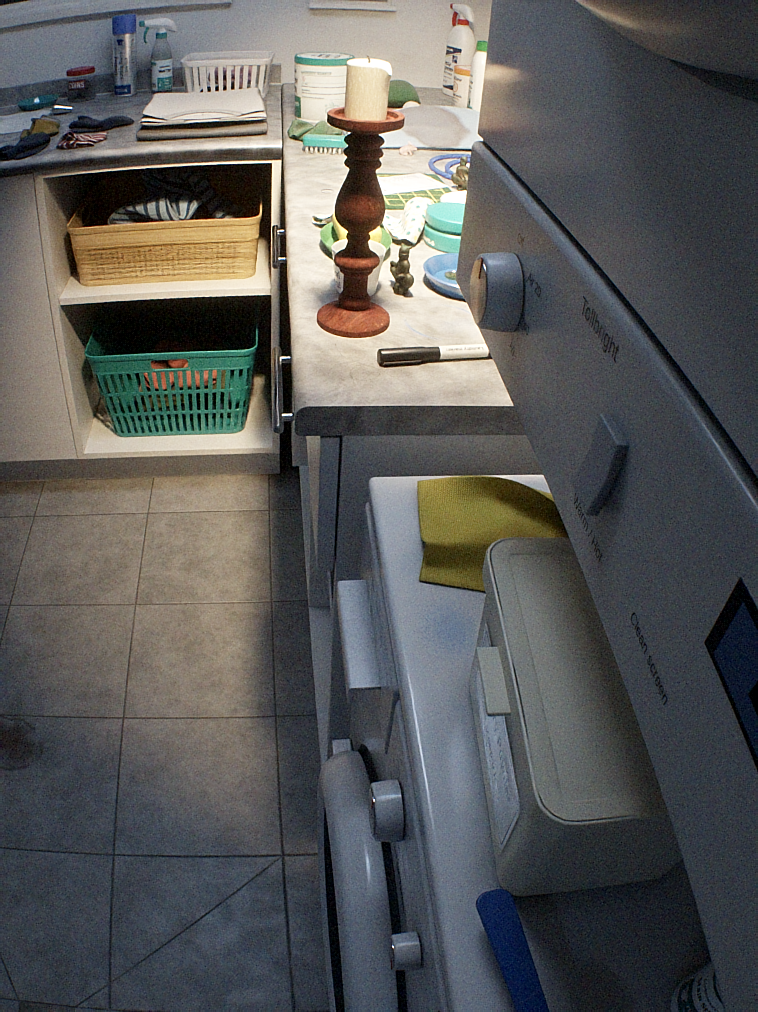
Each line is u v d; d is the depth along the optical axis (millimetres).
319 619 1509
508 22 395
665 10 154
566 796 336
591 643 406
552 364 375
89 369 1875
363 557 729
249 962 1109
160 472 1981
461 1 1725
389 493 678
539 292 386
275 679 1548
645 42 191
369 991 545
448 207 968
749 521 211
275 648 1607
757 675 203
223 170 2004
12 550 1762
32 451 1806
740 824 206
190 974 1082
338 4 1696
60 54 1702
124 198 1782
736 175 203
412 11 1741
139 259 1562
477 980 375
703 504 238
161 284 1604
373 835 524
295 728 1465
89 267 1558
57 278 1530
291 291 860
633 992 365
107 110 1611
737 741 213
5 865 1183
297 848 1277
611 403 308
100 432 1894
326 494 756
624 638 301
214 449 1866
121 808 1303
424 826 455
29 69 1713
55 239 1489
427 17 1756
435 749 493
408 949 448
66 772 1345
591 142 308
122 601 1672
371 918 575
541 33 346
